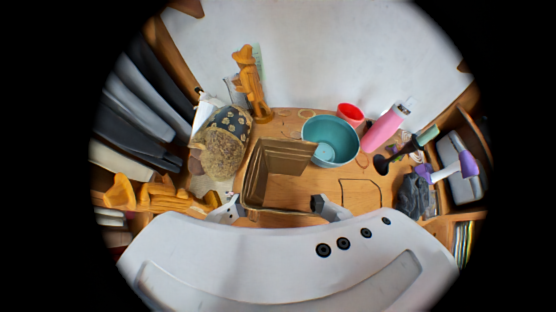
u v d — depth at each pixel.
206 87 0.306
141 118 0.101
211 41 0.132
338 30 0.120
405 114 0.138
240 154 0.266
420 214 0.154
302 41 0.173
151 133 0.170
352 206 0.259
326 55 0.205
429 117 0.220
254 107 0.327
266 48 0.197
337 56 0.199
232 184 0.301
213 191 0.269
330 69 0.248
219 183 0.303
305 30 0.139
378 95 0.279
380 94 0.271
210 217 0.054
